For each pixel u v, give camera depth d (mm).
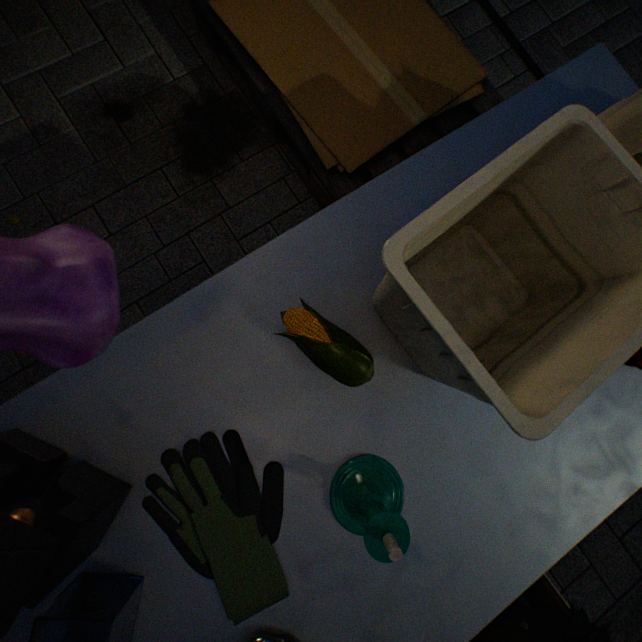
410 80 994
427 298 298
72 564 386
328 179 952
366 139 955
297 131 965
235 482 471
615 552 1016
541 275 503
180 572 453
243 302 511
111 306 221
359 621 463
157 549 455
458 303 535
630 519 1034
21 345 211
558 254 457
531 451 516
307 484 482
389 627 465
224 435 478
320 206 1091
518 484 507
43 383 472
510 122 594
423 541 484
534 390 333
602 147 339
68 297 210
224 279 513
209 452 472
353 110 964
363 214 547
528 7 1272
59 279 209
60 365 230
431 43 1018
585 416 531
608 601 995
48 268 206
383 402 507
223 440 477
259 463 481
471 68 1017
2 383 941
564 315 425
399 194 557
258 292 515
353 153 945
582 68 623
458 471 502
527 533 498
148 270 1017
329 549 473
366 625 463
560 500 509
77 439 465
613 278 409
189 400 485
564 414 294
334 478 479
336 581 468
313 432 493
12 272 191
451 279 539
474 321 533
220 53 1113
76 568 444
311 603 461
